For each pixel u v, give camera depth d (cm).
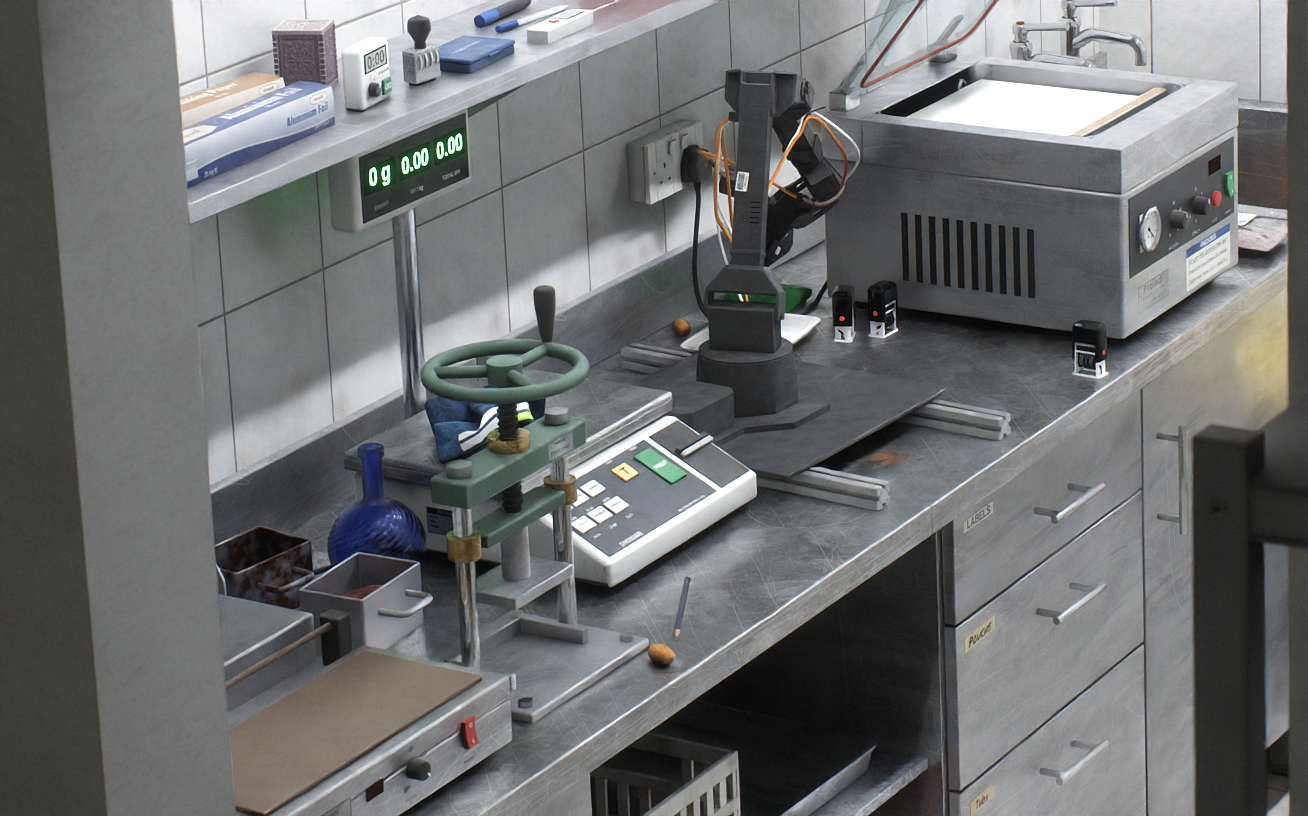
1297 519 203.7
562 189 533.5
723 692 517.5
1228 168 559.8
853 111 554.5
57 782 297.6
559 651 439.7
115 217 289.3
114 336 290.6
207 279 468.8
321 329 489.5
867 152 550.7
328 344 491.0
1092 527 528.4
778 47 579.9
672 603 455.1
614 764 503.7
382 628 444.7
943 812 502.8
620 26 496.9
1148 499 543.1
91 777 295.5
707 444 484.3
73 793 297.0
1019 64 576.1
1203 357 554.5
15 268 287.0
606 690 431.4
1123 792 545.8
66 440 288.4
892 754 502.9
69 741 295.8
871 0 602.9
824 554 467.9
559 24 491.1
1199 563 207.2
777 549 470.2
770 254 538.1
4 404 291.0
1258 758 209.7
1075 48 650.0
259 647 418.5
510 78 476.7
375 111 460.5
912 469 494.9
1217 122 555.2
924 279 550.6
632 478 472.5
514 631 444.7
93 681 292.9
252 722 404.3
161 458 296.8
